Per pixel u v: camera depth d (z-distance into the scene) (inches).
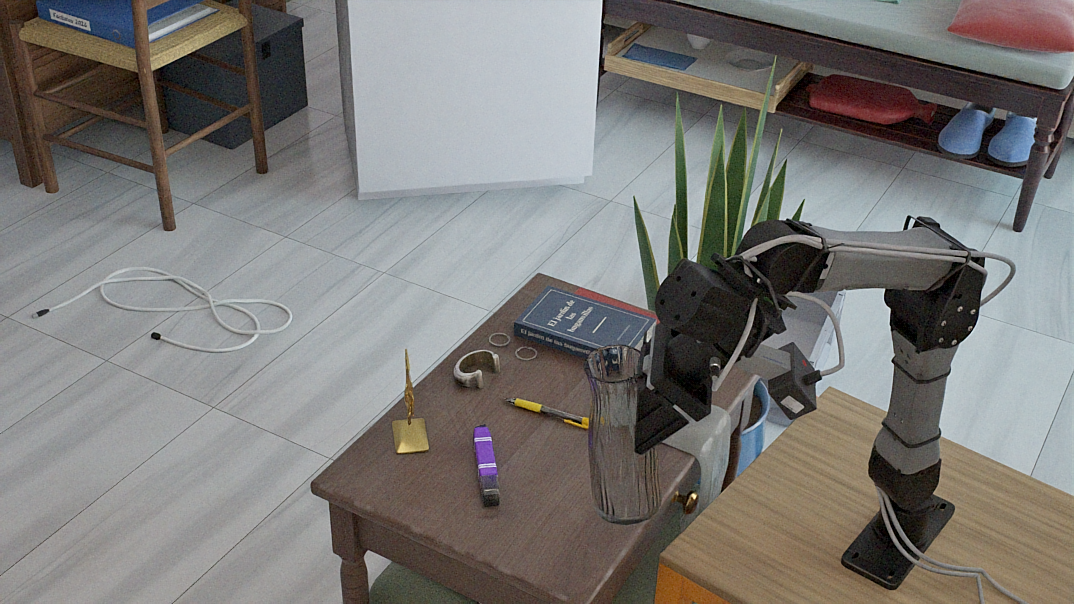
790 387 52.89
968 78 127.13
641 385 53.40
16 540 94.34
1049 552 66.44
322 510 97.54
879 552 65.52
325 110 151.41
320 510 97.54
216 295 120.15
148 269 122.97
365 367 111.90
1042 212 136.41
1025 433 107.05
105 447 102.71
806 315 118.61
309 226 130.44
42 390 108.28
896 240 54.42
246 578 91.84
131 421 105.34
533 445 68.31
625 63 147.34
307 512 97.33
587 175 134.97
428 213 133.11
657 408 54.27
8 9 125.53
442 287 122.19
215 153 142.25
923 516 64.77
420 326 117.01
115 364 111.37
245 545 94.43
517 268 125.18
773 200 89.39
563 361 74.31
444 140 129.47
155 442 103.33
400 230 130.28
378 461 66.98
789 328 118.02
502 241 129.09
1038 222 134.72
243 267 124.07
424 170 130.93
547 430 69.32
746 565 65.07
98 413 106.05
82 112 137.79
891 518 64.48
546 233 130.54
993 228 133.53
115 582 91.27
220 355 112.76
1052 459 104.51
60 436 103.65
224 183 136.99
